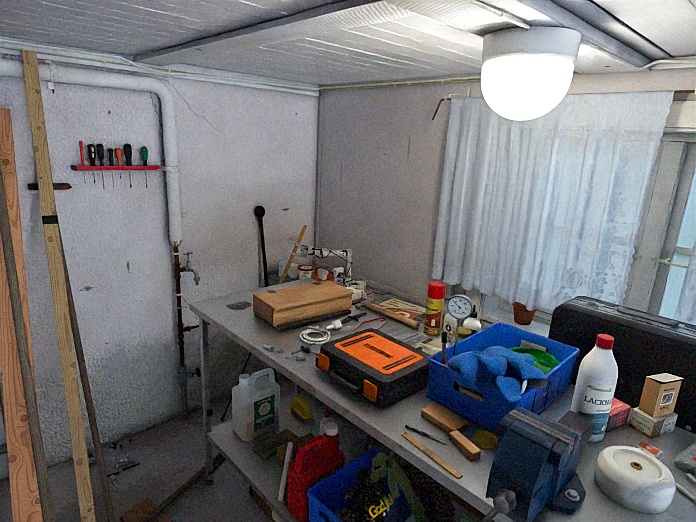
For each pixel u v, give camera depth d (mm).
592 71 1580
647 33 1188
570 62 1095
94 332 2157
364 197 2590
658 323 1376
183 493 2033
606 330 1407
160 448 2312
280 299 1717
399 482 1438
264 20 1243
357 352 1338
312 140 2797
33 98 1665
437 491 1486
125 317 2241
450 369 1184
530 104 1096
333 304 1808
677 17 1039
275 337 1600
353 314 1848
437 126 2161
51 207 1678
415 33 1298
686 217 1683
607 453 975
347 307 1860
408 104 2267
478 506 924
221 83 2312
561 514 887
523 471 833
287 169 2716
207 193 2395
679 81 1462
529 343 1981
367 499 1346
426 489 1504
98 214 2053
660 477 911
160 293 2341
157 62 1972
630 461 965
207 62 2044
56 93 1841
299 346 1541
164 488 2055
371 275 2643
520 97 1087
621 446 1001
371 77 2249
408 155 2314
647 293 1742
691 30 1141
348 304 1858
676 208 1682
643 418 1149
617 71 1554
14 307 1509
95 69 1919
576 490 931
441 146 2161
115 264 2152
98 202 2041
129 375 2327
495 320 2081
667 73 1482
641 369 1351
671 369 1294
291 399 2300
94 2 1149
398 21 1176
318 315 1774
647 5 966
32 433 1427
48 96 1826
